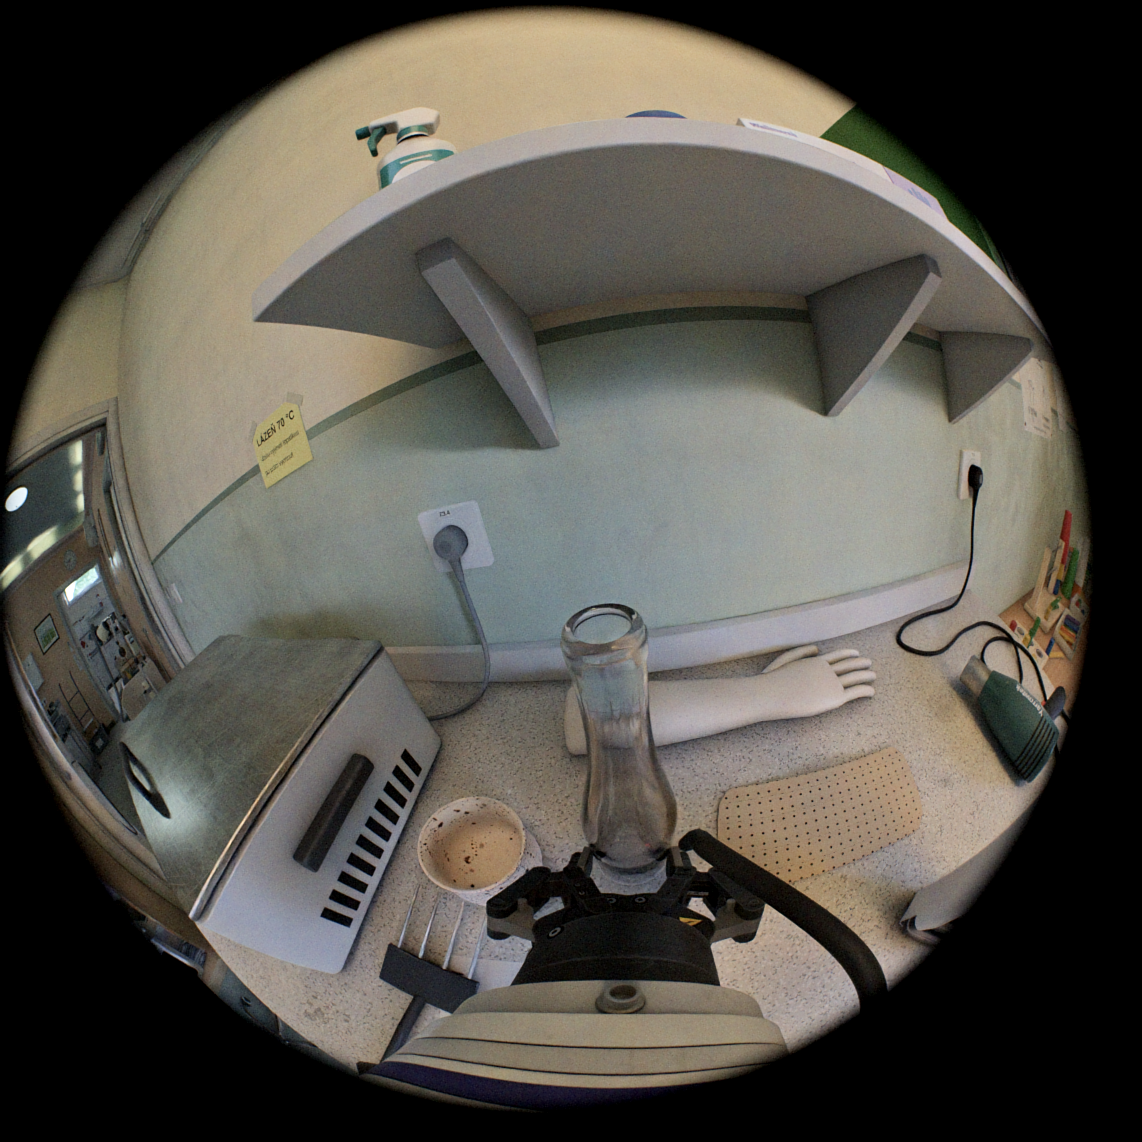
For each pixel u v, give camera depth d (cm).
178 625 83.7
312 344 32.0
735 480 32.2
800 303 21.6
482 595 43.9
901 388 21.2
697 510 34.5
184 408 38.9
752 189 6.6
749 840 18.2
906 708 20.1
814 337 23.0
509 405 33.1
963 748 10.0
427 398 33.9
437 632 48.3
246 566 52.7
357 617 50.6
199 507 49.5
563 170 7.0
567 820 26.0
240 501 45.7
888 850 9.1
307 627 55.4
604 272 19.2
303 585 50.5
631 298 26.1
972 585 26.4
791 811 18.7
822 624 34.8
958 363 12.6
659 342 27.7
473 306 15.1
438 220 9.2
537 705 41.8
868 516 29.6
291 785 15.9
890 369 20.8
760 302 23.1
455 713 42.2
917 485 25.4
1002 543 19.9
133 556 64.4
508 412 33.4
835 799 17.2
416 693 48.2
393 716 29.5
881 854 9.3
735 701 28.8
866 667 27.6
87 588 209.0
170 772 12.4
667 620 40.9
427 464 37.3
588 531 37.7
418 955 12.6
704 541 35.8
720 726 28.4
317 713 21.4
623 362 29.3
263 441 39.2
